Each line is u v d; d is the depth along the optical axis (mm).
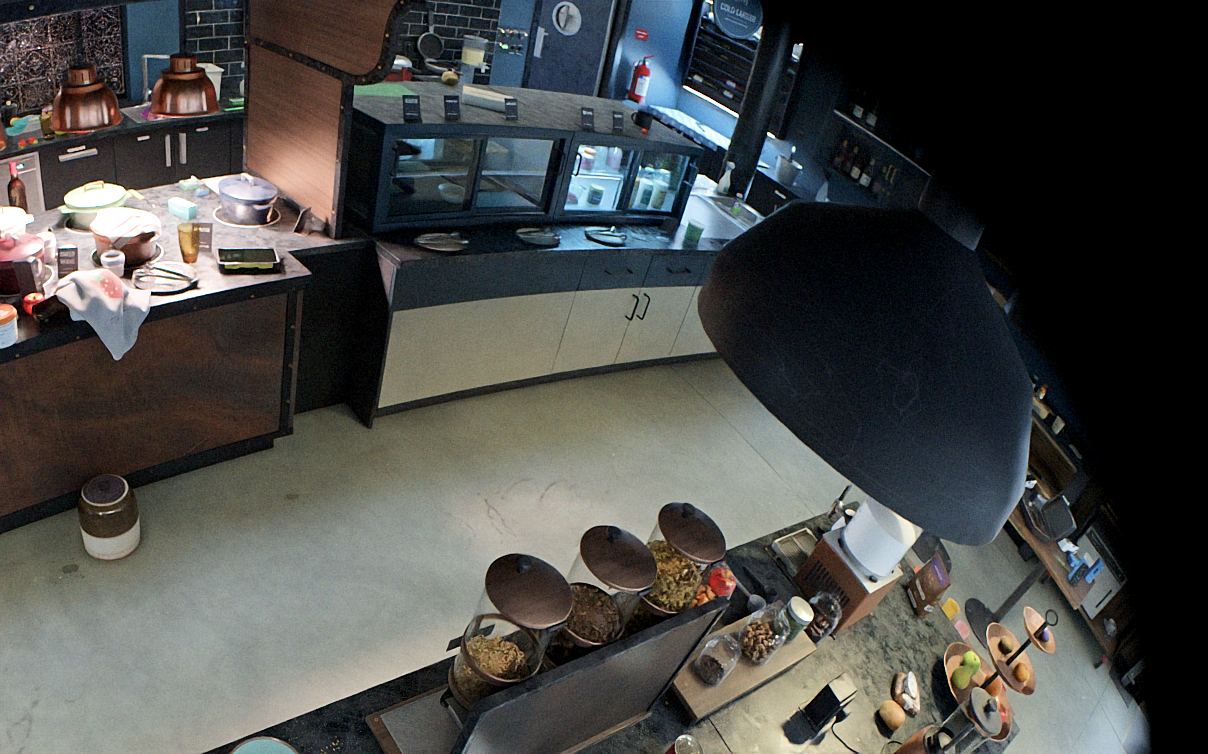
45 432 2760
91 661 2855
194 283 2502
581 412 3587
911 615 1899
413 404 3387
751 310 438
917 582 1886
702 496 3341
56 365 2532
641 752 1666
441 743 1655
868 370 375
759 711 1720
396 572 3049
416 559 3082
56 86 3546
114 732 2722
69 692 2796
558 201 2833
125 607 2966
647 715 1694
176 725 2735
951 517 393
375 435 3430
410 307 2881
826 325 388
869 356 371
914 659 1817
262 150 2838
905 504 406
